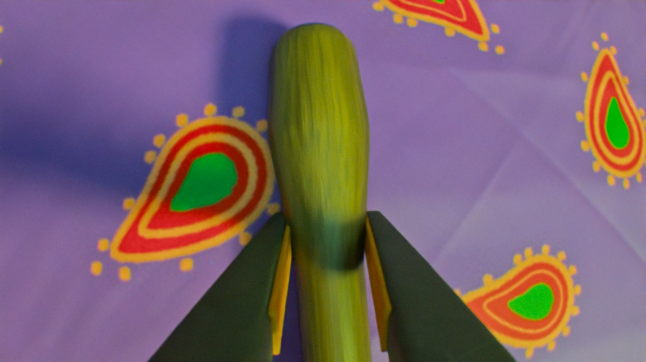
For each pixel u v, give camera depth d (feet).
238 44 0.425
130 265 0.369
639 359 0.384
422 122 0.422
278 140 0.326
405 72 0.433
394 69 0.432
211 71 0.417
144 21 0.424
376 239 0.302
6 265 0.355
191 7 0.432
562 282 0.398
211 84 0.414
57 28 0.416
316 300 0.304
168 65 0.415
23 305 0.348
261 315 0.212
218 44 0.424
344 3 0.446
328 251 0.307
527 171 0.421
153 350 0.354
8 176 0.375
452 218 0.403
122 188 0.384
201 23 0.428
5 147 0.381
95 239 0.371
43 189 0.376
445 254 0.395
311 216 0.309
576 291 0.397
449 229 0.401
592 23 0.478
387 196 0.403
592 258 0.406
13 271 0.355
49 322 0.348
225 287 0.237
